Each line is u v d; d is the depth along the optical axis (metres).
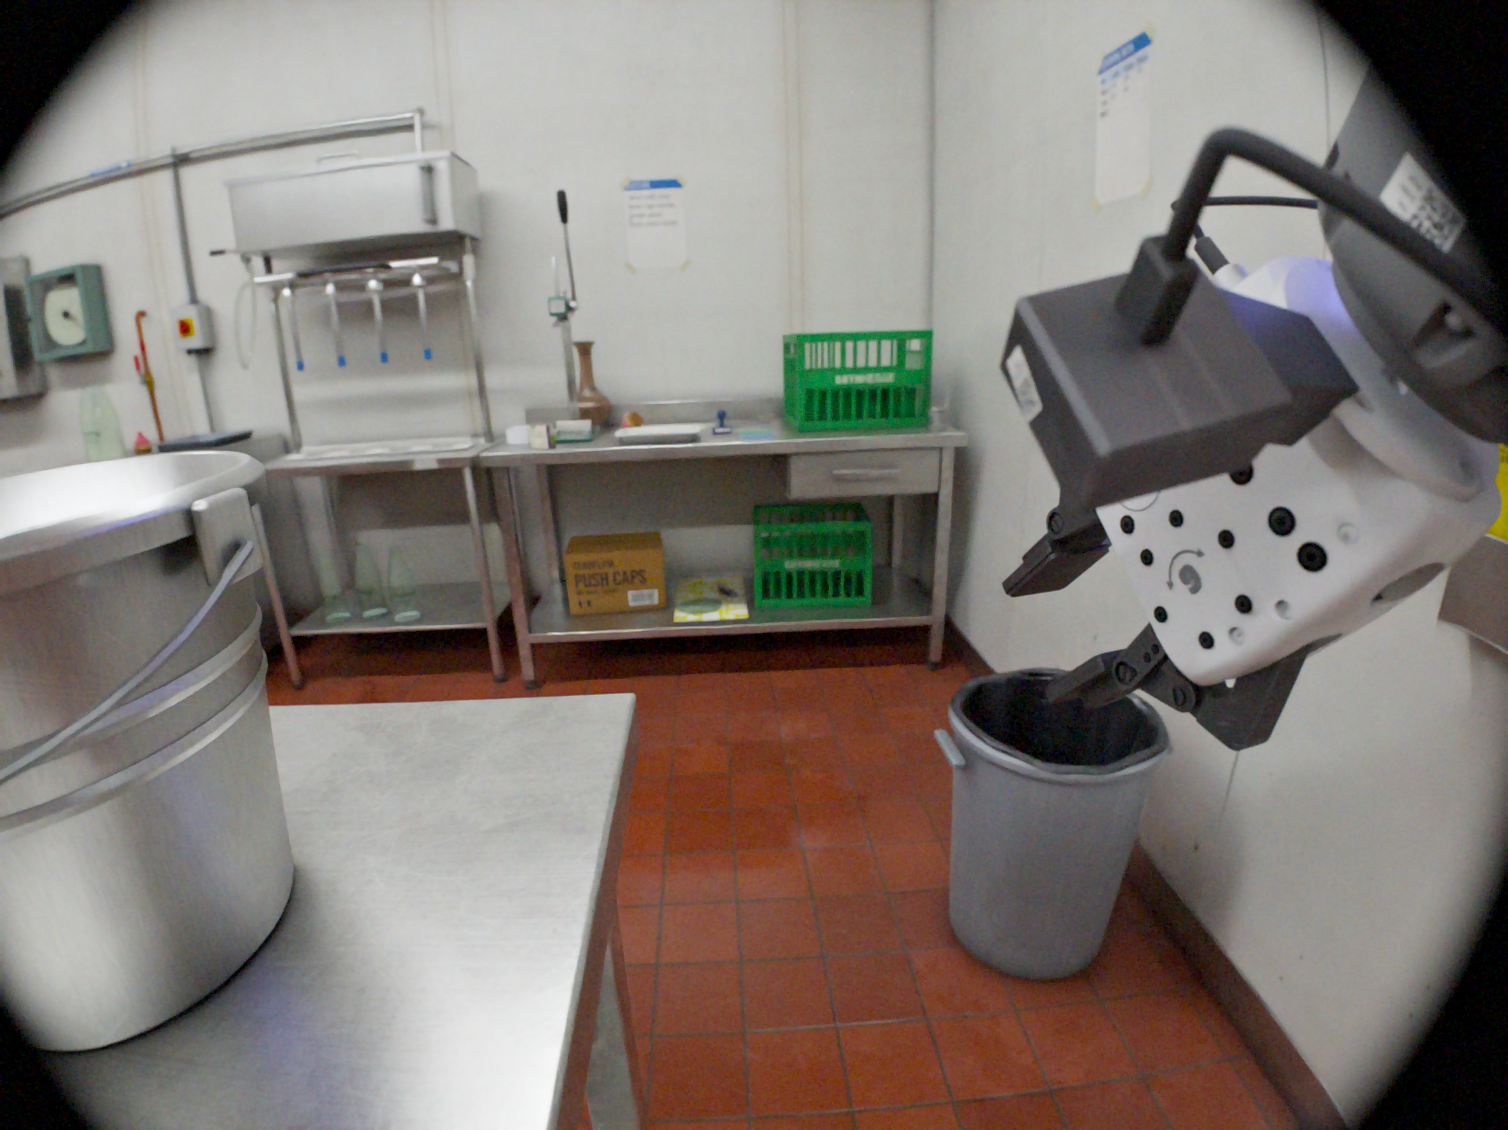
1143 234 1.285
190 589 0.232
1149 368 0.132
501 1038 0.245
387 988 0.265
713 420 2.714
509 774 0.407
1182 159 1.138
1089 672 0.269
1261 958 1.034
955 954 1.303
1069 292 0.142
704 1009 1.217
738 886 1.506
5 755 0.181
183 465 0.321
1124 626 1.457
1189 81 1.082
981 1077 1.060
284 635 2.410
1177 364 0.131
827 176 2.480
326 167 2.086
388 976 0.271
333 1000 0.258
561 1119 0.222
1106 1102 0.994
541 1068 0.233
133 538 0.198
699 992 1.253
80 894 0.207
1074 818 1.087
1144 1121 0.955
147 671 0.189
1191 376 0.130
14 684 0.180
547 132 2.409
